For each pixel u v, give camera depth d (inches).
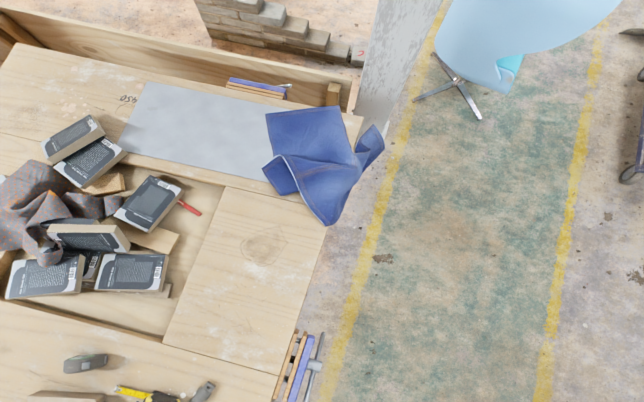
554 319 70.14
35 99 47.51
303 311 71.44
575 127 80.10
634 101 81.37
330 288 72.45
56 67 48.67
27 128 46.47
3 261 42.72
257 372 38.63
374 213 76.12
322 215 42.36
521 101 81.97
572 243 73.73
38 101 47.42
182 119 46.23
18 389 38.76
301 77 60.53
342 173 42.86
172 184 46.01
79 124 44.73
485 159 78.65
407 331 70.11
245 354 39.11
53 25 64.12
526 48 55.00
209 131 45.72
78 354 39.47
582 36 85.86
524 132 80.05
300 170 42.27
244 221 42.82
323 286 72.57
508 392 67.13
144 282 41.04
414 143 79.91
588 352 68.60
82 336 39.93
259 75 63.33
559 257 73.07
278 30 78.65
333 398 67.41
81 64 48.72
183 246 43.98
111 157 43.83
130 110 46.83
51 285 39.71
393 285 72.34
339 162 44.31
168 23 89.23
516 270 72.59
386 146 79.86
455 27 60.54
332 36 87.33
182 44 60.18
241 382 38.42
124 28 89.11
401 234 74.89
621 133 79.52
